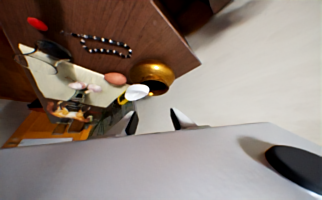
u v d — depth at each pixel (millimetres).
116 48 248
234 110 224
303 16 199
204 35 405
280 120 168
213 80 293
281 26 220
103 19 188
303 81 166
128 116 62
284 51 200
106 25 198
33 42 223
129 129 51
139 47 249
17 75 1205
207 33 396
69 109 687
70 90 434
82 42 224
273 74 198
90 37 212
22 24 189
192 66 326
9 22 185
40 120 1721
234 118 218
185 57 288
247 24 283
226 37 319
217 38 346
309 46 177
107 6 170
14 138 1449
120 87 429
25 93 1636
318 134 138
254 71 225
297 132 151
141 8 175
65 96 487
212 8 326
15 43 224
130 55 265
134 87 228
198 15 502
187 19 575
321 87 151
